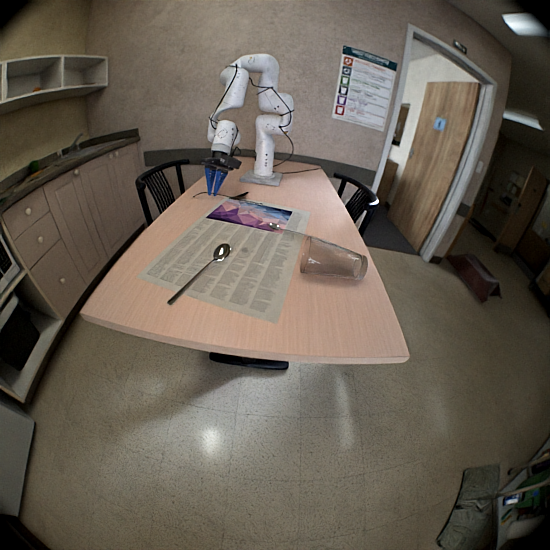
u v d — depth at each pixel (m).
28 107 0.456
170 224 0.608
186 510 0.456
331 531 0.422
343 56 0.883
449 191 1.560
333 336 0.371
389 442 0.734
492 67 0.508
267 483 0.604
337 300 0.440
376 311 0.426
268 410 0.862
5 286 0.445
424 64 1.469
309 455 0.709
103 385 0.786
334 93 1.087
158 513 0.410
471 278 1.678
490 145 1.022
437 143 1.570
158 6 0.532
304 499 0.551
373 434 0.774
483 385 0.899
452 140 1.343
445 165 1.520
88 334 0.974
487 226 3.491
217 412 0.826
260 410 0.859
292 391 0.944
